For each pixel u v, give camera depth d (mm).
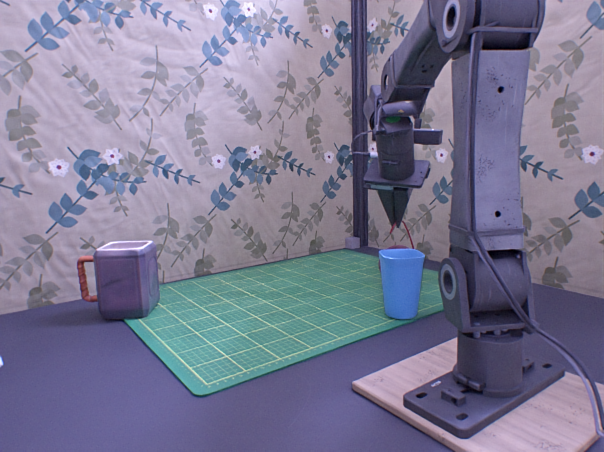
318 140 1136
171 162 921
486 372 447
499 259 456
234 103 989
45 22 767
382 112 755
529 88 840
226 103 978
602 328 652
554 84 804
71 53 795
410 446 406
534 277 873
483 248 430
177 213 940
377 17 1121
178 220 943
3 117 747
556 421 421
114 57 837
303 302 787
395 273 674
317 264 1045
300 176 1115
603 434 380
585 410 437
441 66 608
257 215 1054
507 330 463
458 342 473
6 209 763
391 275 678
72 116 806
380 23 1116
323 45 1114
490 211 448
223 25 955
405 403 448
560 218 821
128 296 718
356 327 671
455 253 485
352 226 1236
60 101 793
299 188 1117
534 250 867
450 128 987
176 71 907
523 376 470
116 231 872
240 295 834
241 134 1007
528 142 853
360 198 1202
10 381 542
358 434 425
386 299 699
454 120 468
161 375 547
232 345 620
